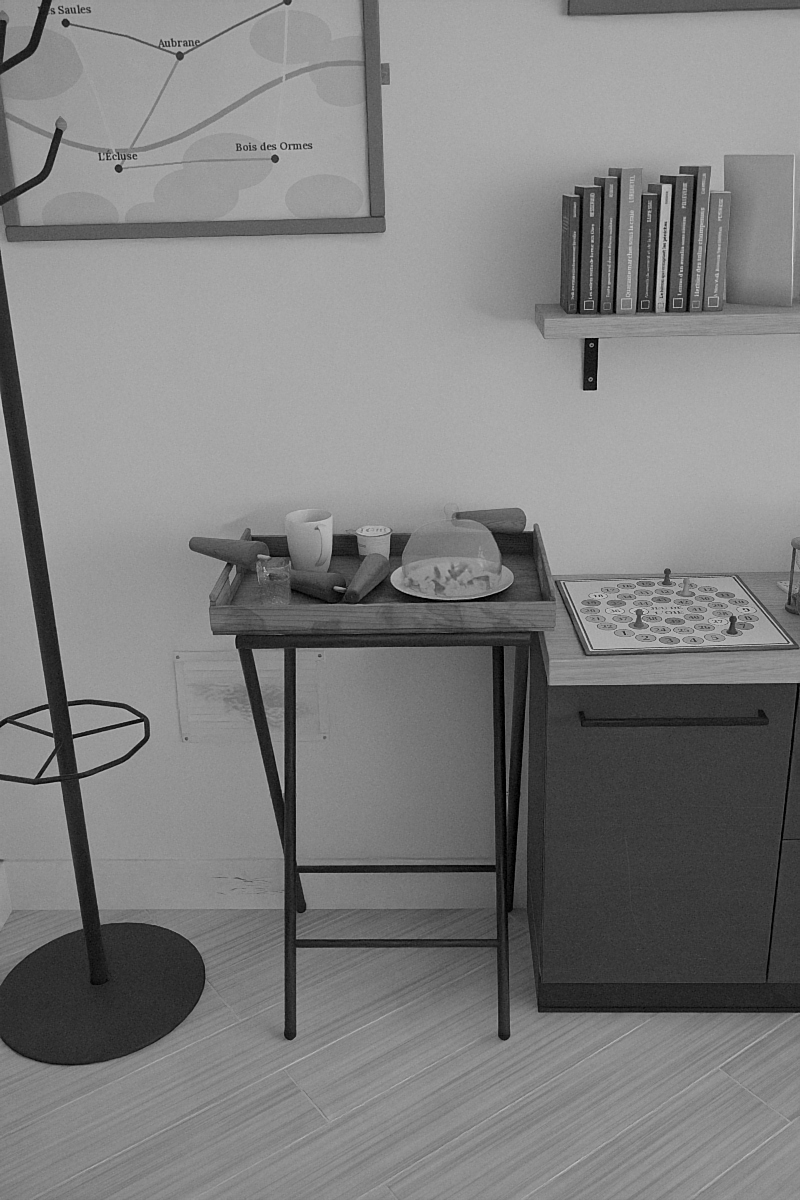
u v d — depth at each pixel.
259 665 2.237
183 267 1.977
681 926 1.989
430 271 1.967
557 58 1.841
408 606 1.763
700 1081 1.956
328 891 2.421
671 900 1.970
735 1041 2.042
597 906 1.979
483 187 1.915
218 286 1.986
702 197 1.747
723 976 2.025
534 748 2.127
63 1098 1.957
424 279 1.972
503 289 1.974
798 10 1.806
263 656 2.231
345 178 1.905
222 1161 1.824
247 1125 1.891
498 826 2.076
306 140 1.886
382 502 2.119
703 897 1.966
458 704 2.265
